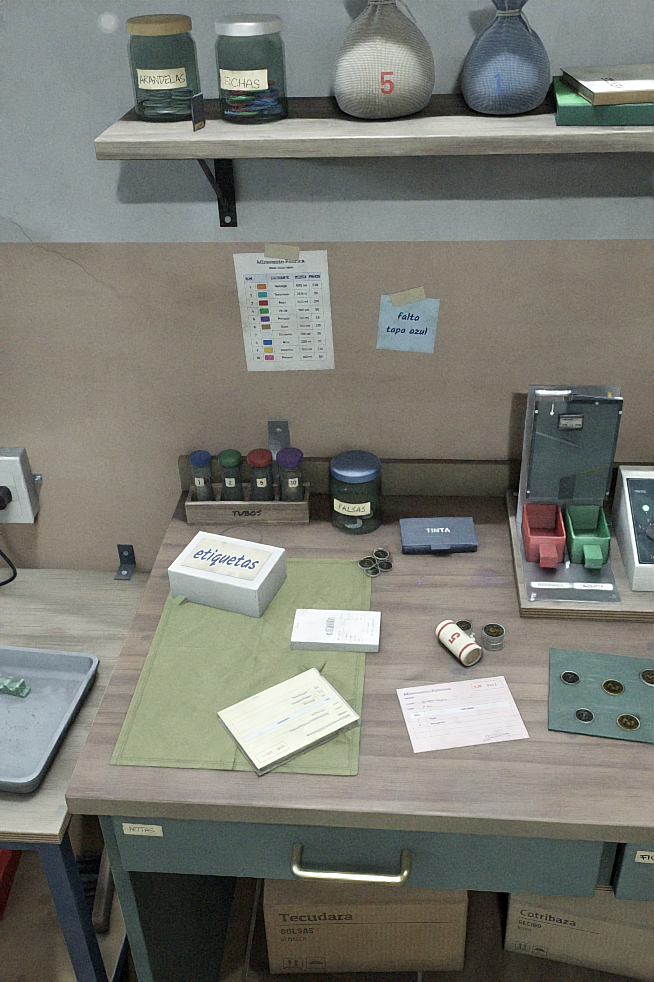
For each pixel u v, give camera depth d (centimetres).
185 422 135.6
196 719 100.8
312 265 121.0
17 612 141.9
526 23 94.7
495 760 95.0
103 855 148.4
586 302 120.7
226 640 111.1
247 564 115.5
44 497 145.1
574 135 91.2
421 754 96.0
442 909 148.5
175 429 136.4
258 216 118.4
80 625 138.9
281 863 99.0
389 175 114.2
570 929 153.0
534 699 101.7
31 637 137.1
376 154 93.7
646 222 114.7
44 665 130.0
